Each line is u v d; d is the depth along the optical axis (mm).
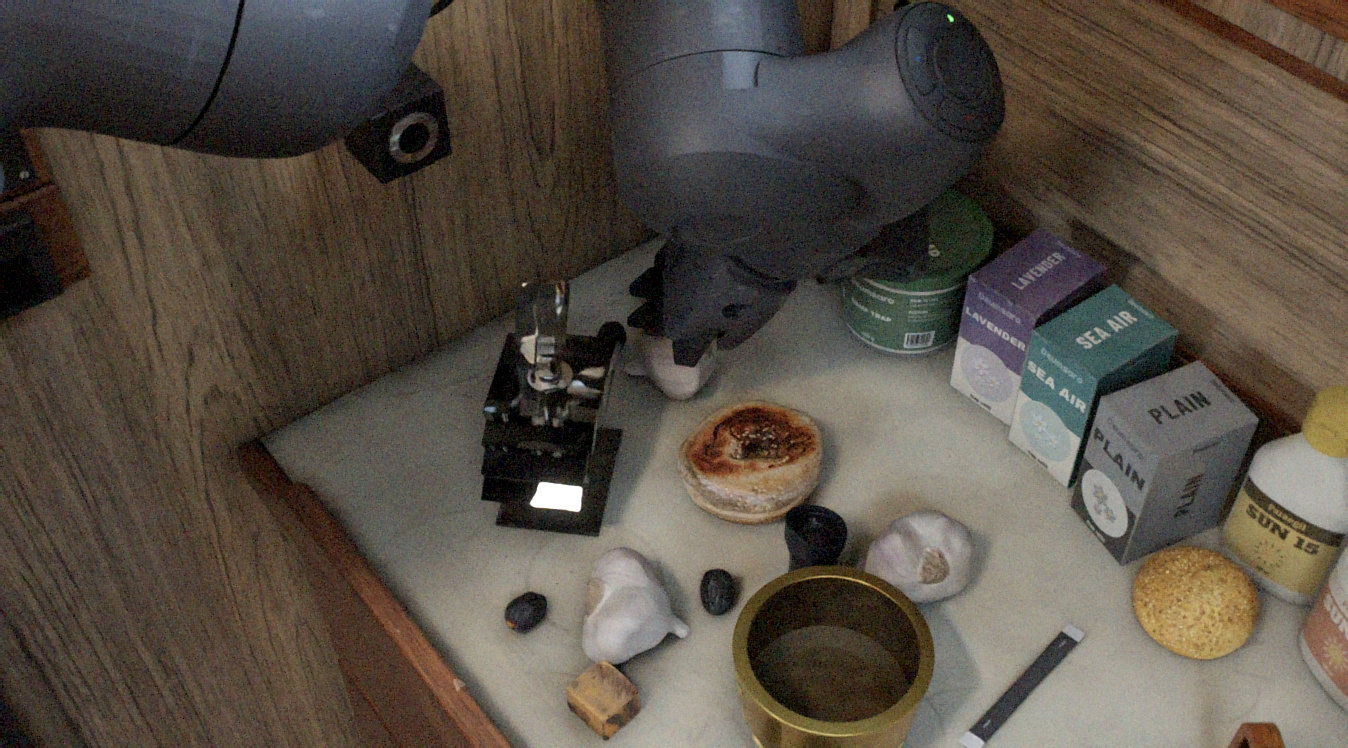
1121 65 920
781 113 653
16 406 868
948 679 866
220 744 1181
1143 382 887
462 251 1026
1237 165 883
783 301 843
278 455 994
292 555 1101
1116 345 909
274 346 968
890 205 710
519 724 849
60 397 884
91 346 877
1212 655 861
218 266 901
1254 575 904
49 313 845
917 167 676
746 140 650
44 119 491
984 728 836
